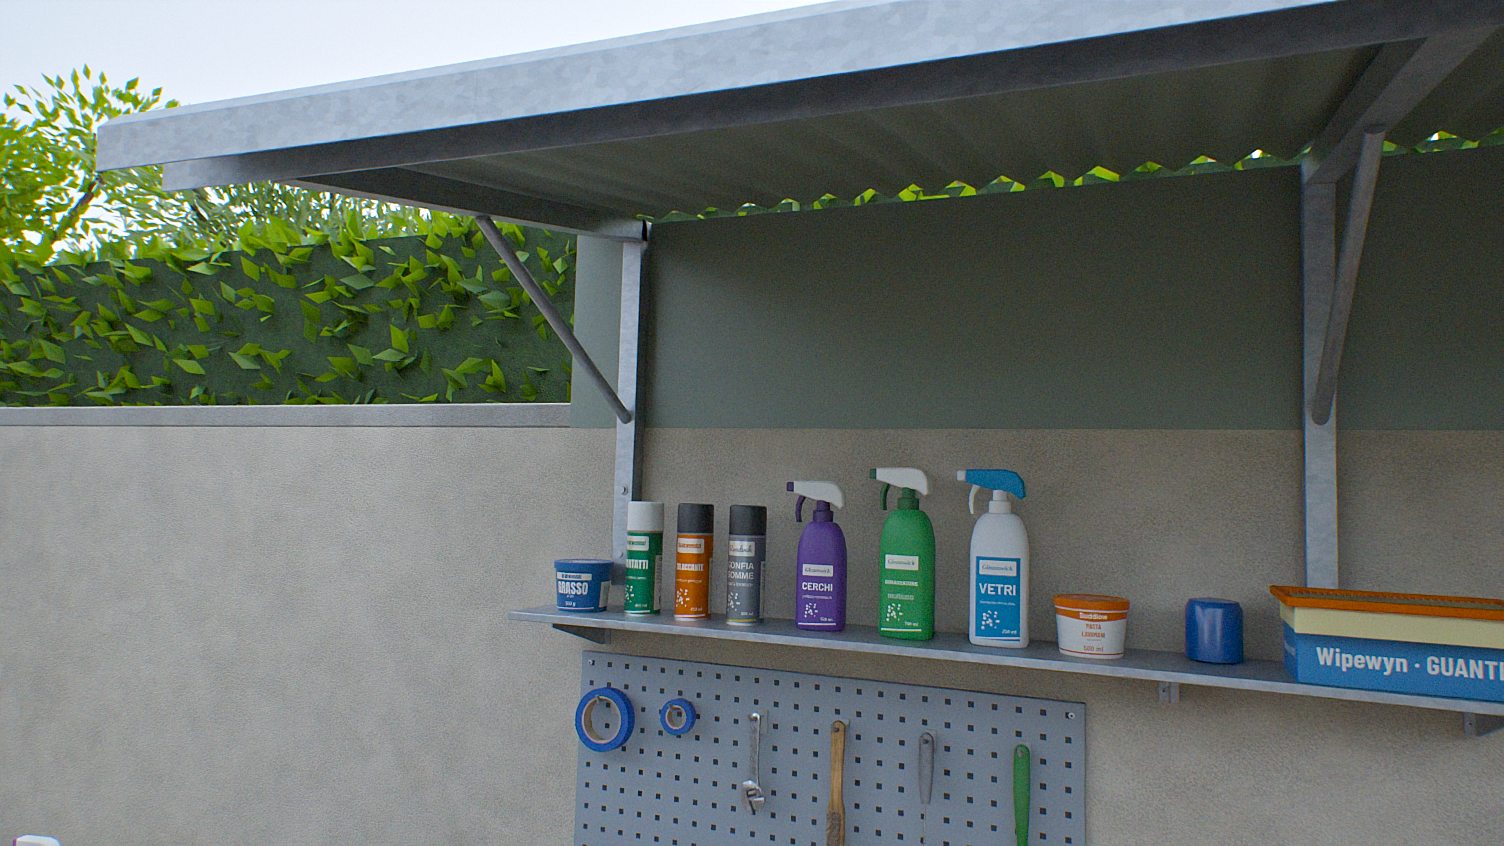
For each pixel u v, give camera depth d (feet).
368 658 6.997
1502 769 4.487
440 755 6.699
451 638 6.738
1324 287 4.772
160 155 3.559
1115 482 5.185
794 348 5.929
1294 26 2.412
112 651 7.981
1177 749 4.983
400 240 9.228
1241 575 4.931
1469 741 4.539
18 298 11.265
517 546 6.591
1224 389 5.017
